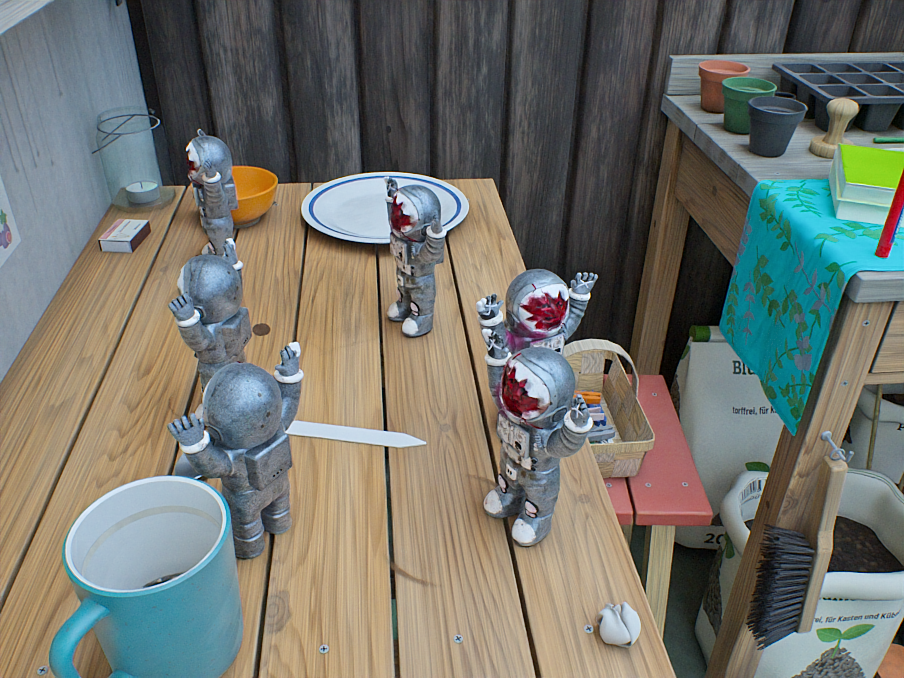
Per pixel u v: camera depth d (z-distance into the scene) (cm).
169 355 72.2
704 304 143.8
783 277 86.8
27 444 61.9
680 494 100.3
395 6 110.9
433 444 62.6
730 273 143.1
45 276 78.9
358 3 111.0
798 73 112.3
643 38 116.9
